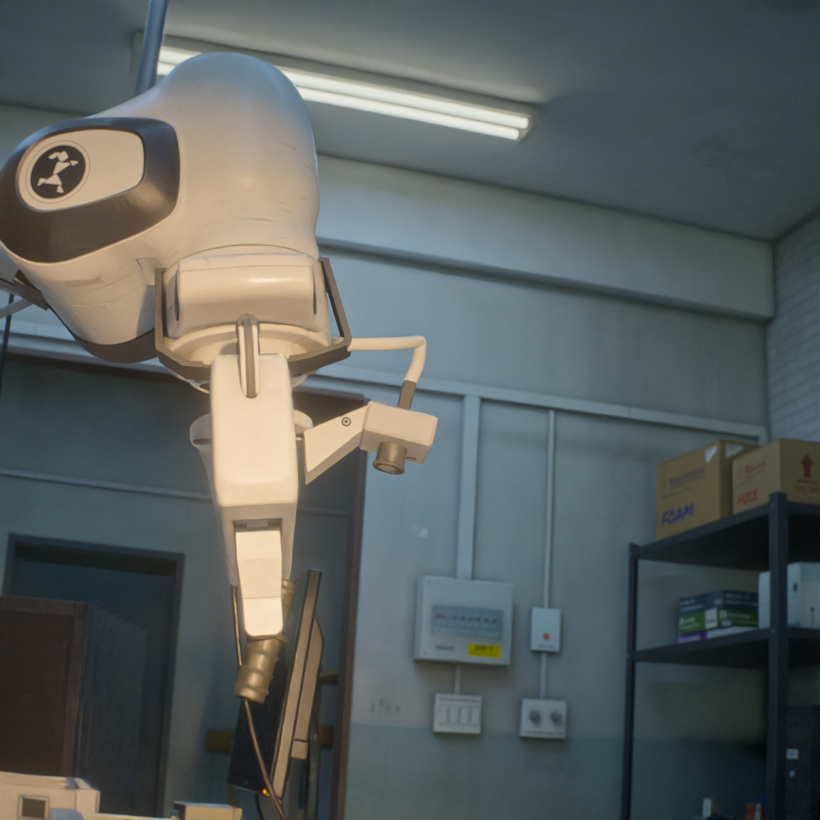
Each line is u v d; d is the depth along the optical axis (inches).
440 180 168.93
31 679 76.87
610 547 166.01
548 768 156.27
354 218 164.02
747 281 179.03
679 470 158.19
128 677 88.65
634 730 160.69
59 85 149.80
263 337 24.83
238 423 21.50
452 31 134.80
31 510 249.75
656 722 161.81
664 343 175.92
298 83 141.75
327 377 160.83
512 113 148.26
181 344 24.81
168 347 25.17
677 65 137.98
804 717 128.79
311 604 57.45
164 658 253.32
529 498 164.48
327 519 266.57
